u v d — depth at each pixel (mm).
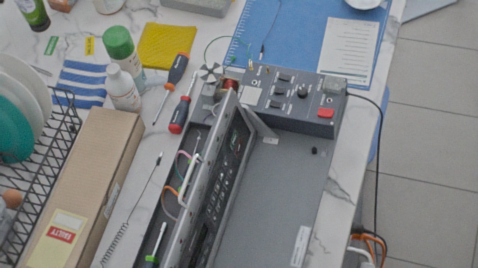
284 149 1628
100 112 1693
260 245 1517
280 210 1552
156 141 1704
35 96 1650
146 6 1927
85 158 1632
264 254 1505
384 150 2663
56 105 1794
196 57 1819
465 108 2713
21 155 1655
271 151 1630
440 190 2554
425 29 2923
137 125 1673
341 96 1613
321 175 1583
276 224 1537
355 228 1737
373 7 1797
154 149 1694
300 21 1835
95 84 1804
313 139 1633
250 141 1615
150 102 1764
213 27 1862
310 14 1843
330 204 1567
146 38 1854
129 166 1671
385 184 2592
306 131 1628
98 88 1790
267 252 1507
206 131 1674
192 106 1743
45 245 1531
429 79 2798
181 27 1869
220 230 1512
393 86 2801
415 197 2552
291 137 1642
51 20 1943
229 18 1871
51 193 1666
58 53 1880
